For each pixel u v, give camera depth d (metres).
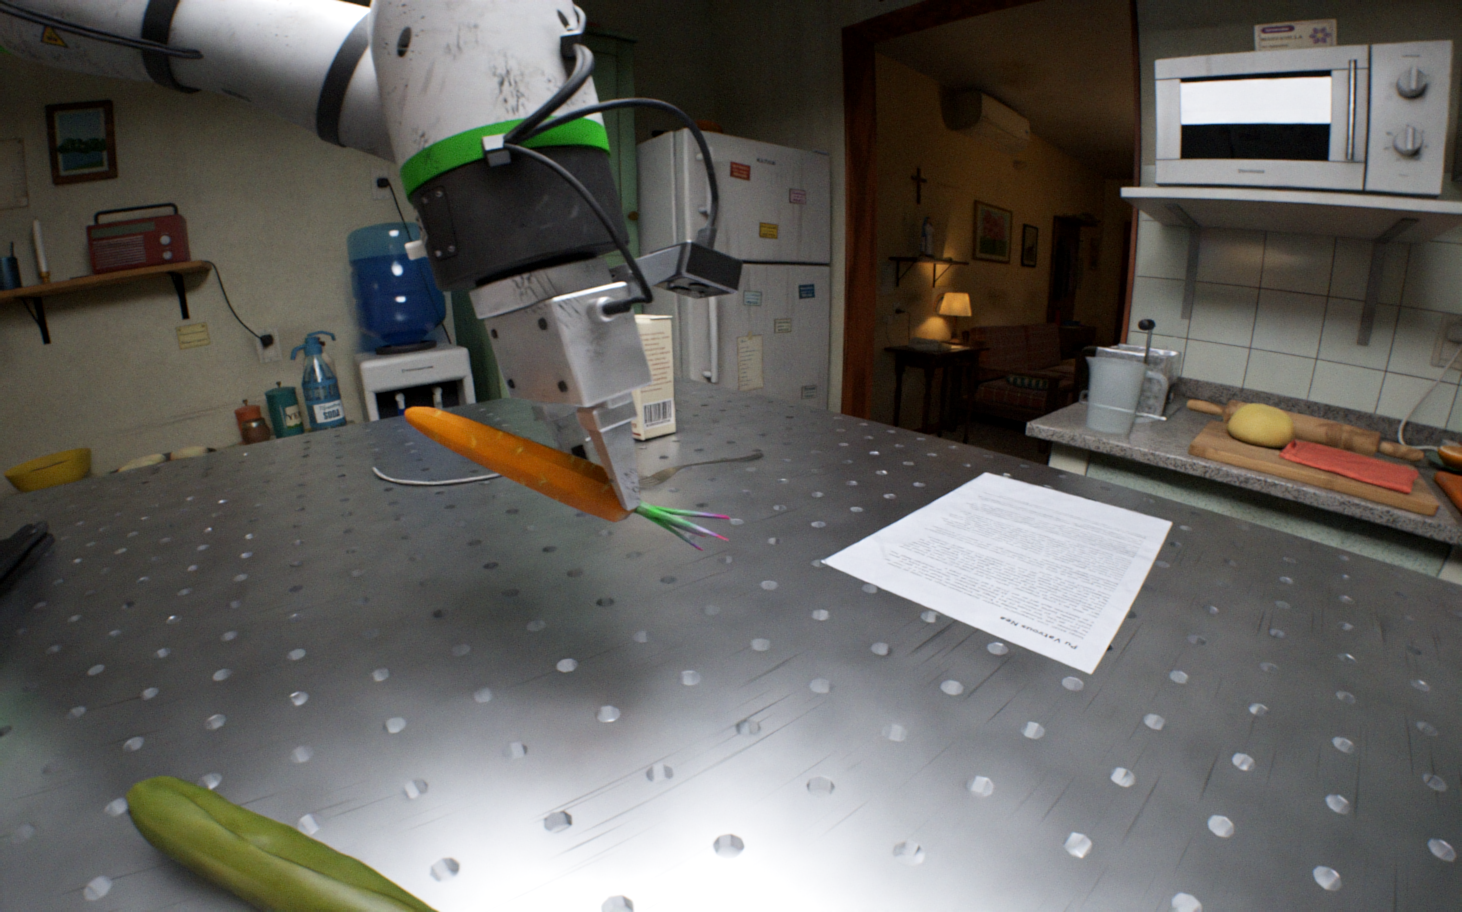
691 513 0.325
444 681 0.291
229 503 0.547
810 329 1.882
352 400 1.637
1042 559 0.413
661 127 2.007
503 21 0.186
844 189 1.765
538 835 0.197
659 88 1.952
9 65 0.725
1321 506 0.538
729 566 0.426
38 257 0.896
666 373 0.751
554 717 0.269
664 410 0.766
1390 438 0.763
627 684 0.296
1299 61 0.530
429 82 0.189
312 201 1.381
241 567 0.405
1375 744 0.179
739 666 0.311
